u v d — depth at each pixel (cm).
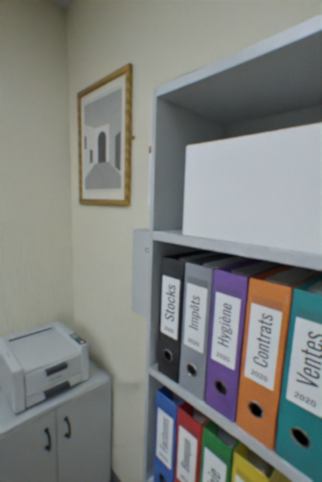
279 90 56.3
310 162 41.4
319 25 37.7
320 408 42.6
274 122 71.3
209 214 56.2
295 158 42.9
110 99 123.2
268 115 71.7
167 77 98.4
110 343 146.1
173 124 66.9
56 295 166.4
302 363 43.9
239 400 53.6
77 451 136.6
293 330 44.5
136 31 108.2
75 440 134.7
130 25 110.4
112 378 148.0
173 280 64.2
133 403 135.0
